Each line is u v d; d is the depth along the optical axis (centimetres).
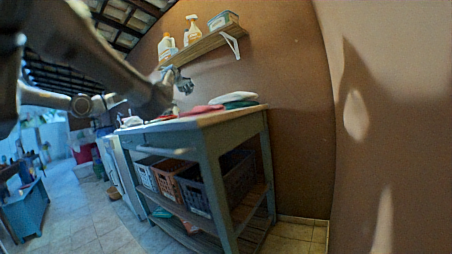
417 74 5.6
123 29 139.9
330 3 25.4
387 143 12.4
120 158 99.3
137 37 160.4
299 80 72.3
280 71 76.8
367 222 15.4
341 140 50.2
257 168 97.4
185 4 103.3
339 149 56.0
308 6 59.2
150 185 87.0
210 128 42.4
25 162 76.0
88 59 18.1
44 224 63.0
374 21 10.0
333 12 26.1
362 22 13.2
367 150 20.1
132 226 99.1
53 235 56.4
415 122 6.7
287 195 88.6
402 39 6.3
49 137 431.4
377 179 14.8
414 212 5.3
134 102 33.6
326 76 64.3
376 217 12.6
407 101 7.7
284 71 75.6
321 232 72.9
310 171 77.9
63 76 207.1
